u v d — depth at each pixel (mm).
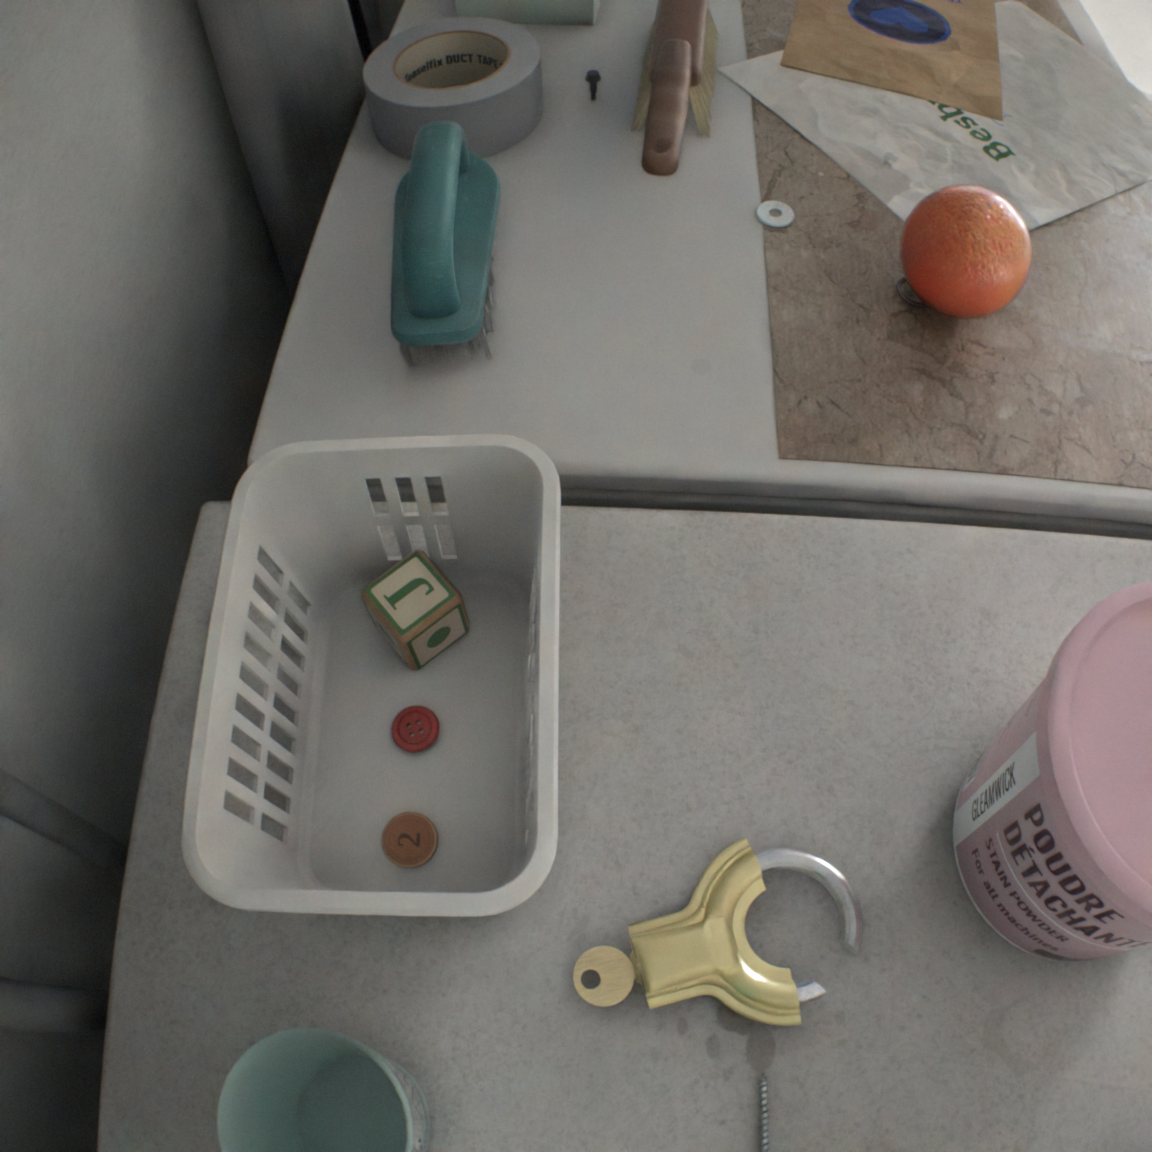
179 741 429
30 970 449
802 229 569
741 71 638
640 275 549
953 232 477
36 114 392
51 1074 457
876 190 586
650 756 433
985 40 681
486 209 522
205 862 320
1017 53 679
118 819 563
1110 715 306
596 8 664
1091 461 504
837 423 507
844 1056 381
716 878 398
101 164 470
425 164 471
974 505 506
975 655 456
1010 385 523
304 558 429
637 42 657
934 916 405
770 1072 379
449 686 441
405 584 421
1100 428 514
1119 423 516
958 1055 381
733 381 518
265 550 394
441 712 435
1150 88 1712
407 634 412
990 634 460
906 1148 365
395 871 406
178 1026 377
